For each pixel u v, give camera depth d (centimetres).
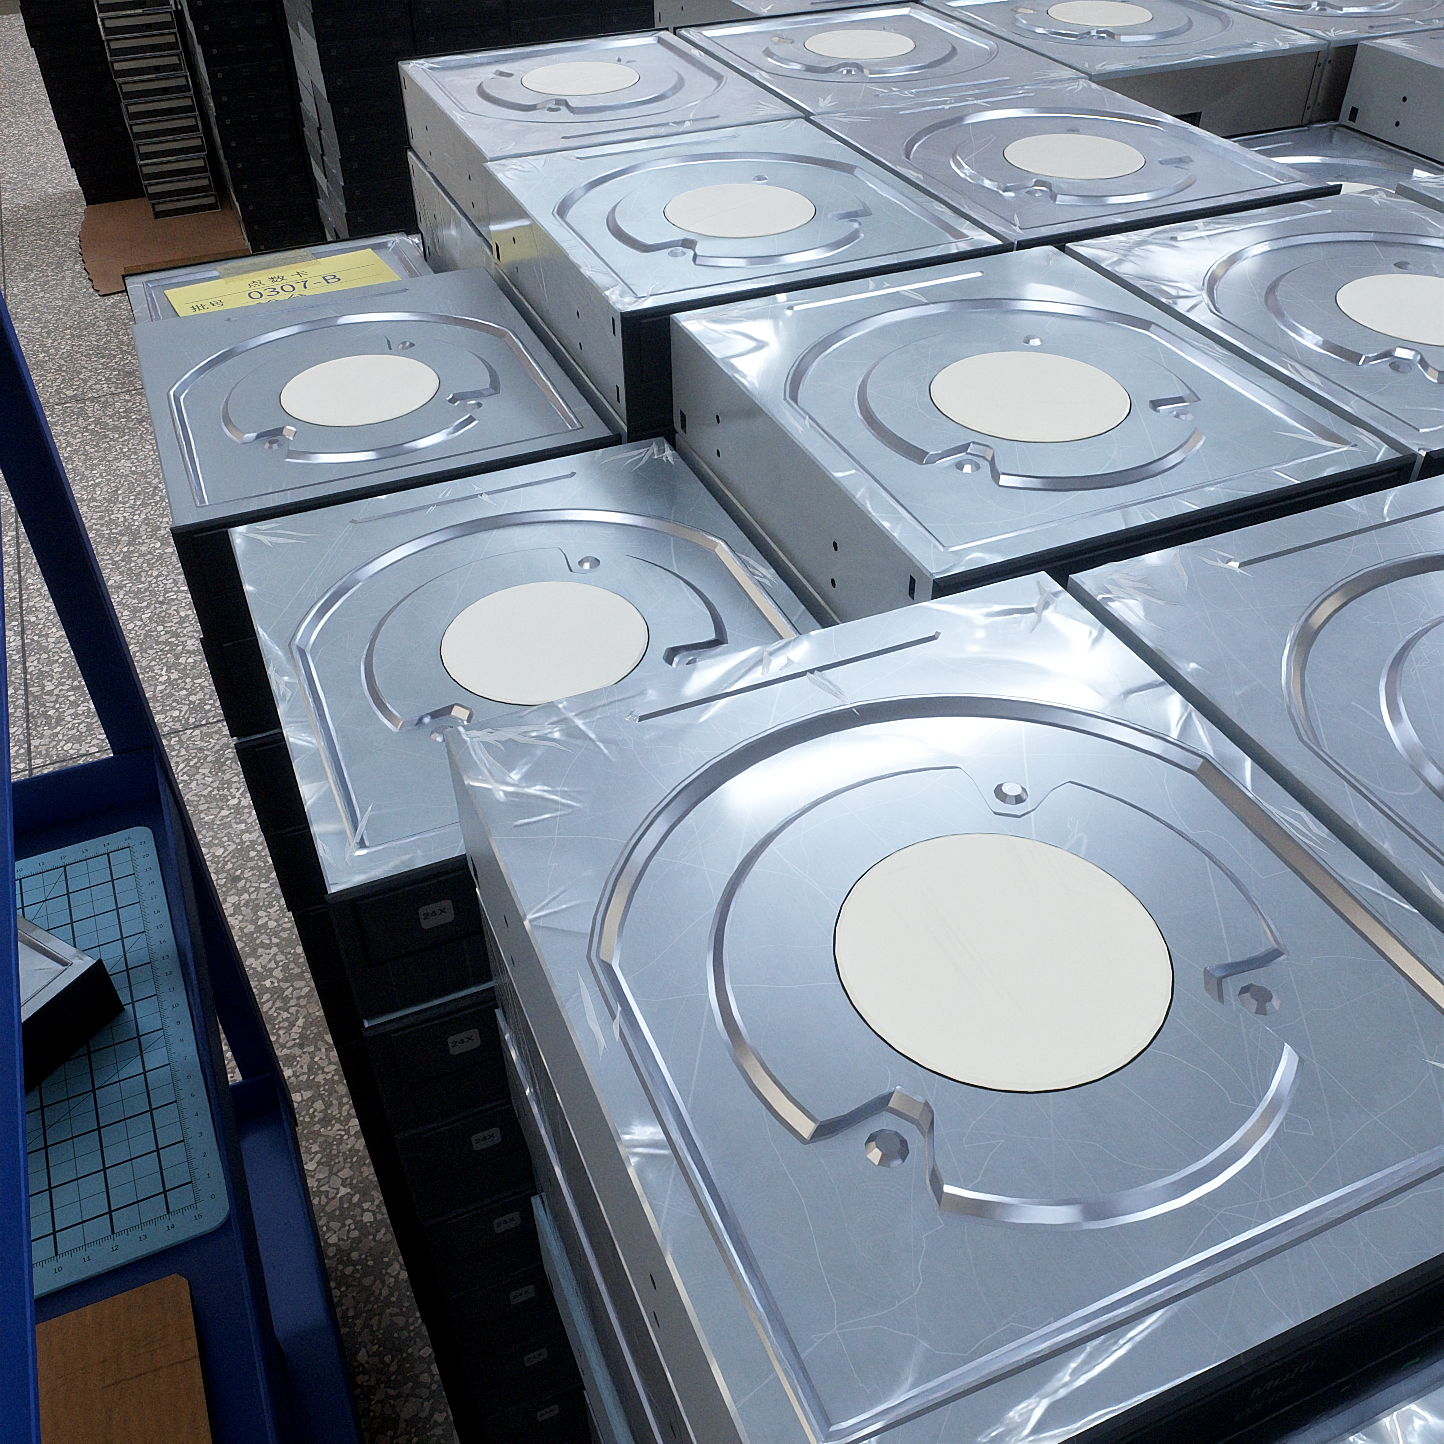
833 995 22.2
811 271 45.7
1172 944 22.9
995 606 30.6
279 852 49.7
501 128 58.4
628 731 27.4
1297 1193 19.6
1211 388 39.3
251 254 69.8
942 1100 20.6
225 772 159.6
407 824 31.7
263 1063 106.3
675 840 25.3
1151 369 39.7
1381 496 34.1
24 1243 27.2
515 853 24.8
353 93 208.2
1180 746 26.8
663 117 59.3
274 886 145.4
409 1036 32.4
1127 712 27.7
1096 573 31.6
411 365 49.9
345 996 55.5
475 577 39.2
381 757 33.6
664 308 43.3
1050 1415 17.0
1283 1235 18.8
